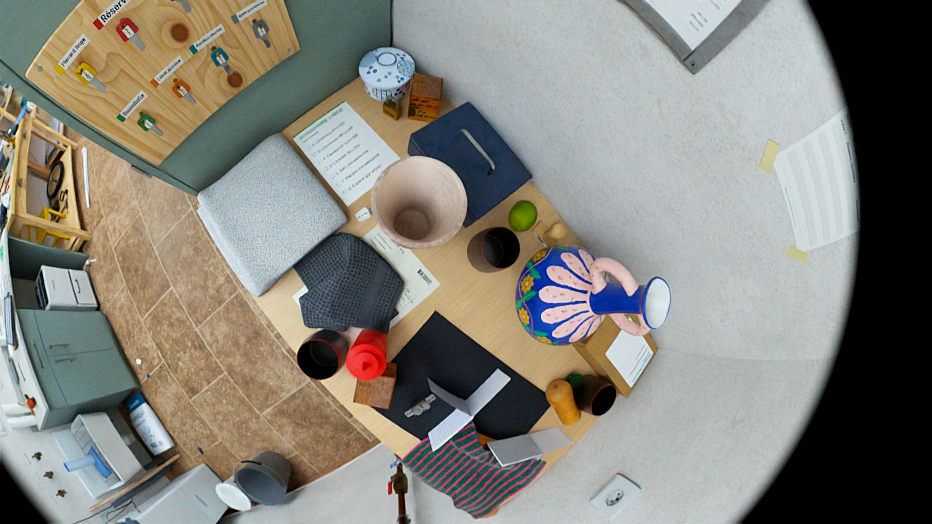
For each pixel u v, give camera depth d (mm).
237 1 278
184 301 1358
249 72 402
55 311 793
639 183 335
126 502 475
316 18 416
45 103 144
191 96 332
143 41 217
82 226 1436
